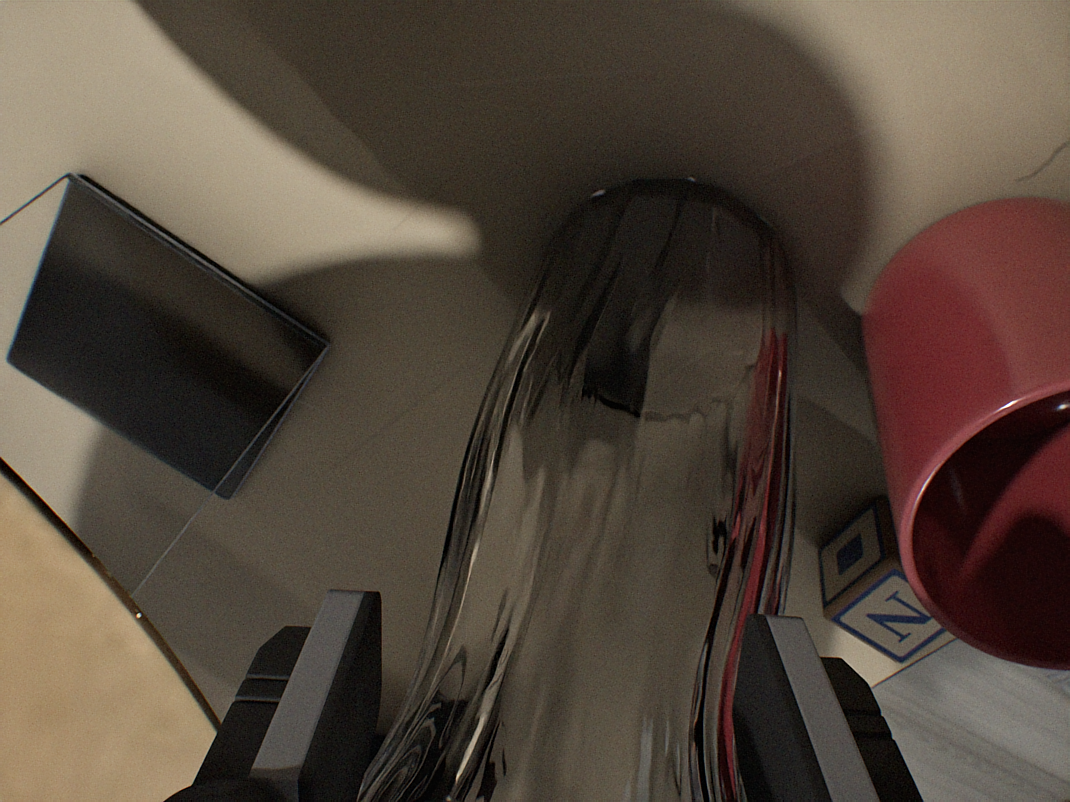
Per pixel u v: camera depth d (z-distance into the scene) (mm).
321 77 276
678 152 267
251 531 383
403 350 321
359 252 304
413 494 355
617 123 266
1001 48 237
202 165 299
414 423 337
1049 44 234
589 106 265
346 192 294
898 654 303
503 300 303
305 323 323
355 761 117
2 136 309
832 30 243
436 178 286
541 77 263
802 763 100
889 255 270
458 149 279
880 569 288
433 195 289
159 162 302
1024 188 253
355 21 266
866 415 299
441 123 276
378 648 130
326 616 119
